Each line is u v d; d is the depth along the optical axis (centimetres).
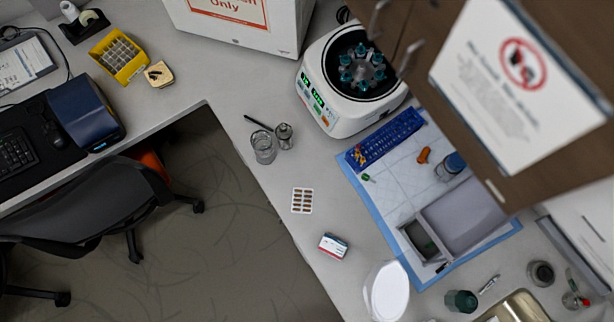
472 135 79.9
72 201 142.2
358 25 150.4
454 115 81.5
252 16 145.5
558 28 51.2
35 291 215.6
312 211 152.3
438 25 70.9
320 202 153.1
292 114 161.5
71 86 148.1
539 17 52.7
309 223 151.2
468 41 66.2
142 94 163.0
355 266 147.7
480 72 67.7
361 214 152.2
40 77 164.1
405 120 153.4
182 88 163.8
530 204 75.8
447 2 65.9
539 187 70.9
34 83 163.8
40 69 164.7
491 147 76.3
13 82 163.3
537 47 55.2
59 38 168.5
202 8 149.2
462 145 85.0
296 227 150.9
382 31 88.4
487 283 146.6
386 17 84.1
